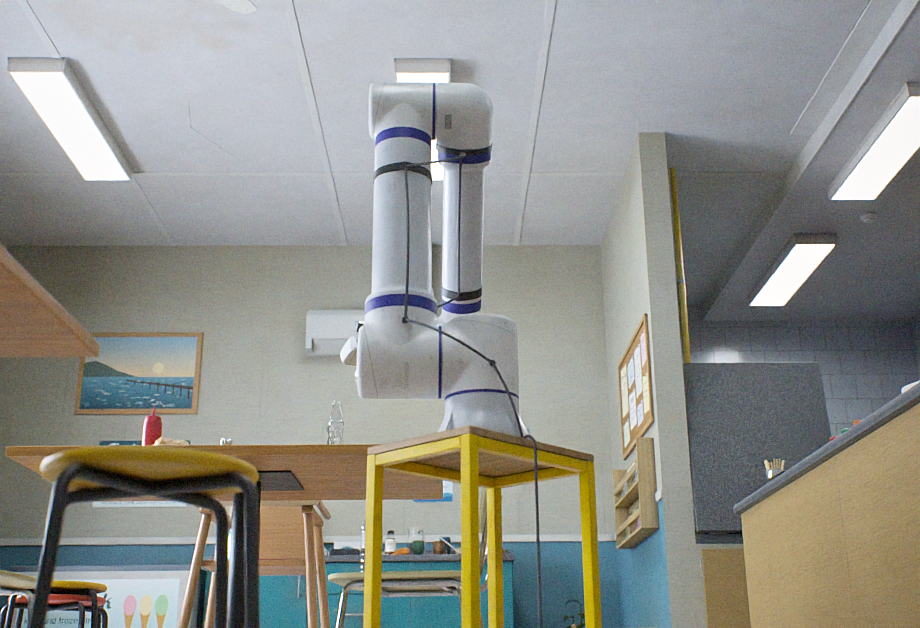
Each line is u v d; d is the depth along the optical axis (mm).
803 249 7337
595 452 7275
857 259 7729
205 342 7474
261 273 7648
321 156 6445
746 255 7622
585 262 7724
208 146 6324
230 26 5196
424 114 2506
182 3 5020
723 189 6933
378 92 2508
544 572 7010
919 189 6659
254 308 7562
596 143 6336
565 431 7318
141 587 6291
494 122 6092
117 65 5506
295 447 2793
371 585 2160
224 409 7322
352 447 2796
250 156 6446
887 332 8974
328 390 7379
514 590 6969
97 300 7559
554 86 5737
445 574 2951
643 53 5450
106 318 7517
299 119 6039
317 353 7375
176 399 7323
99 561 6978
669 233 6010
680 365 5761
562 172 6676
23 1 4985
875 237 7357
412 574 2959
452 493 7160
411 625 6378
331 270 7666
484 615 6404
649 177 6121
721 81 5707
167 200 7005
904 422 2935
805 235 7265
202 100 5837
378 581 2173
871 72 5386
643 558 6081
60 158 6447
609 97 5849
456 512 7126
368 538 2198
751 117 6067
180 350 7436
